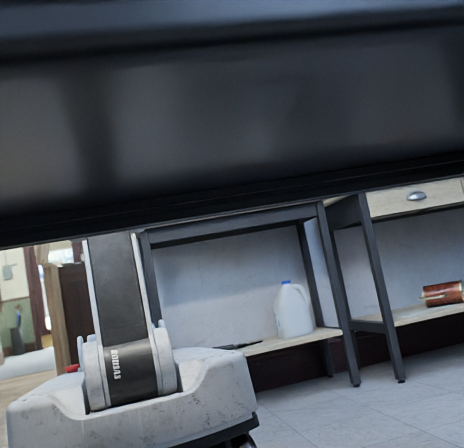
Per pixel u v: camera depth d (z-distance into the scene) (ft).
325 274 9.375
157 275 8.803
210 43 1.077
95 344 4.175
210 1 0.982
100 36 0.942
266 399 8.151
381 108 2.391
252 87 1.819
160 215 3.474
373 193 7.957
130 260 4.442
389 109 2.434
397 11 1.067
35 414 3.816
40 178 2.473
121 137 2.093
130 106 1.779
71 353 14.923
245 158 2.865
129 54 1.040
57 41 0.931
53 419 3.793
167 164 2.668
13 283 32.356
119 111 1.806
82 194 2.984
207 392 4.050
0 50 0.925
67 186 2.729
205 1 0.980
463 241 10.014
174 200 3.509
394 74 1.965
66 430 3.775
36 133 1.865
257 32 1.042
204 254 9.013
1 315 31.921
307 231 9.440
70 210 3.366
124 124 1.947
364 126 2.662
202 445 3.953
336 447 5.448
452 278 9.844
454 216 10.062
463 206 9.912
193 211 3.523
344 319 7.945
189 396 3.979
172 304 8.774
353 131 2.722
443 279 9.805
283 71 1.728
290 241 9.348
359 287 9.460
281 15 1.007
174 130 2.133
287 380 8.889
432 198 8.136
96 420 3.788
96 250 4.423
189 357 4.567
